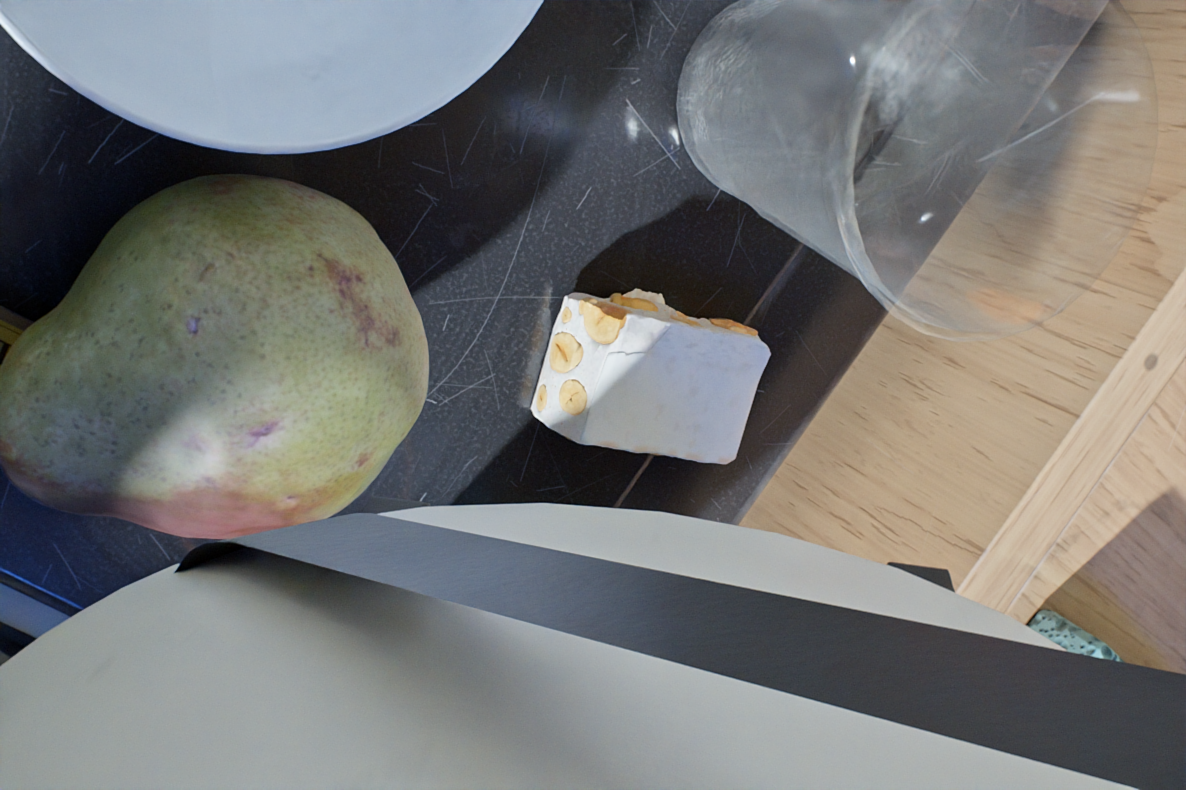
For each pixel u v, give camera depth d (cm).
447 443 38.5
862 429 44.8
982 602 39.4
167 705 5.8
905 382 44.5
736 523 43.0
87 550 35.6
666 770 5.2
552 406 38.4
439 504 39.0
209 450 28.9
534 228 37.8
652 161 38.6
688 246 39.7
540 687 5.6
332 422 29.4
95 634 6.8
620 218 38.7
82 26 28.9
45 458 29.3
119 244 29.5
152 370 28.5
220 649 6.1
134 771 5.4
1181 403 40.2
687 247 39.7
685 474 41.7
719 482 42.3
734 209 39.9
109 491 29.7
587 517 7.2
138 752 5.5
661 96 38.1
